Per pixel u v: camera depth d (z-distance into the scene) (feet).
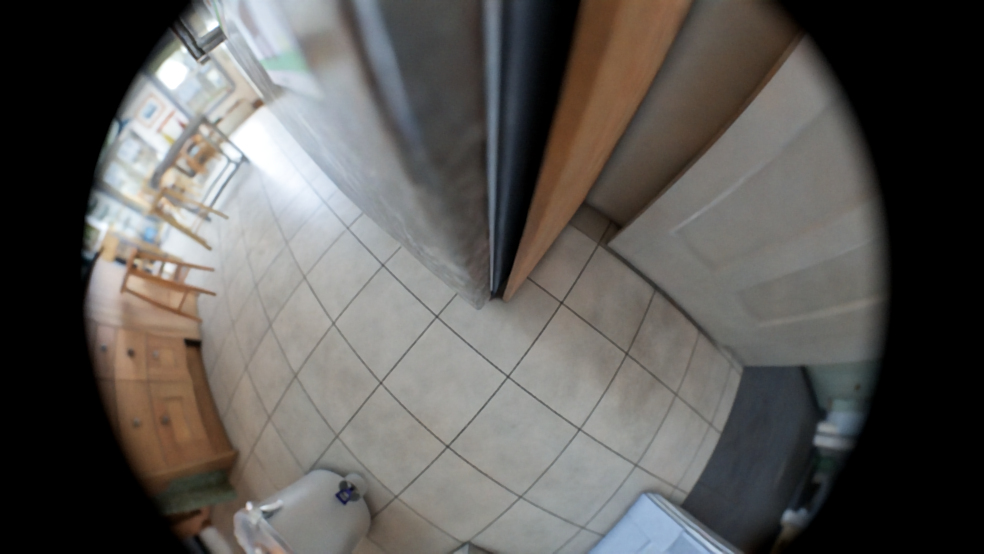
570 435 1.702
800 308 0.642
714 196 0.971
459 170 0.338
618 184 2.030
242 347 1.993
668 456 1.471
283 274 2.394
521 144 0.449
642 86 0.593
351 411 1.803
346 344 2.060
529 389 1.888
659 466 1.442
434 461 1.645
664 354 1.913
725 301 1.423
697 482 1.230
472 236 0.592
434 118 0.217
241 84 5.214
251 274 2.428
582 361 1.957
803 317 0.615
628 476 1.460
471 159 0.342
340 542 0.759
